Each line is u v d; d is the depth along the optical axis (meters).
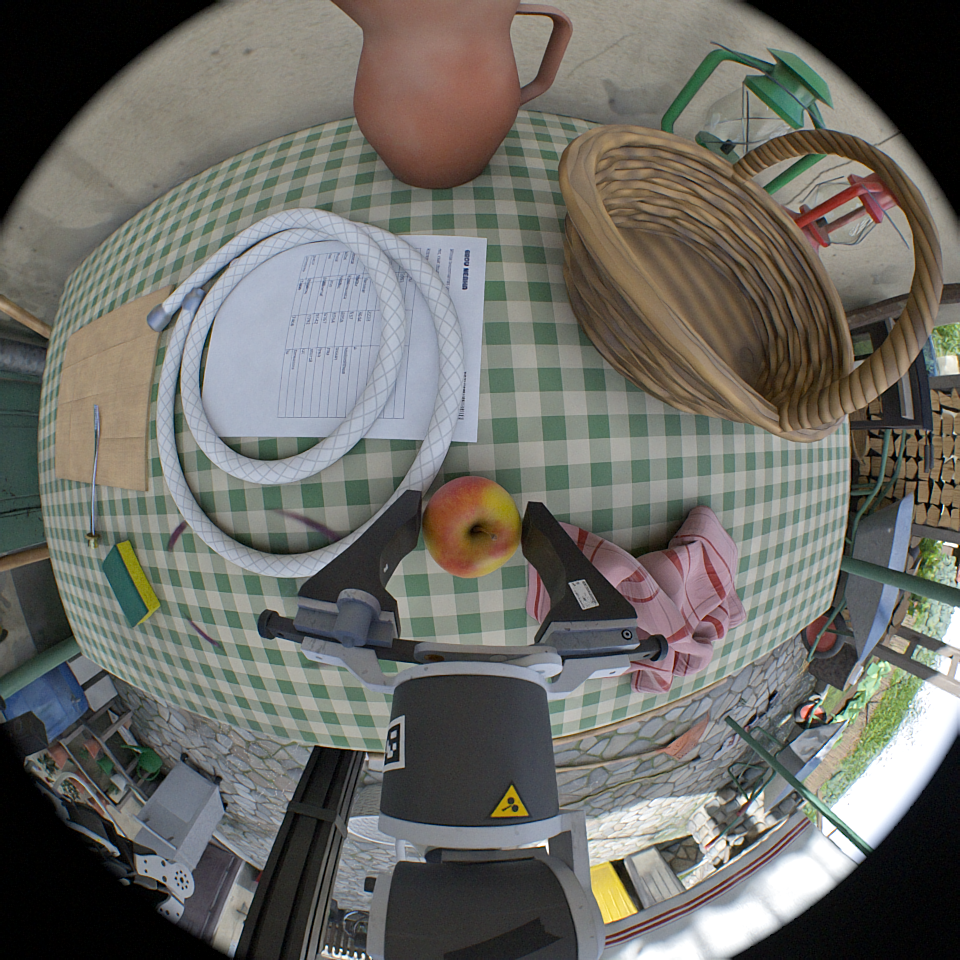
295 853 0.121
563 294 0.212
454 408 0.195
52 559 0.165
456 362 0.192
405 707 0.076
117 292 0.164
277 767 0.979
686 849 1.269
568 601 0.123
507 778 0.055
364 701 0.219
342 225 0.164
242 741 0.954
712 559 0.202
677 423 0.226
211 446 0.180
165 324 0.172
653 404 0.223
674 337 0.113
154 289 0.174
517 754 0.062
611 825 1.214
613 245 0.106
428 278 0.186
